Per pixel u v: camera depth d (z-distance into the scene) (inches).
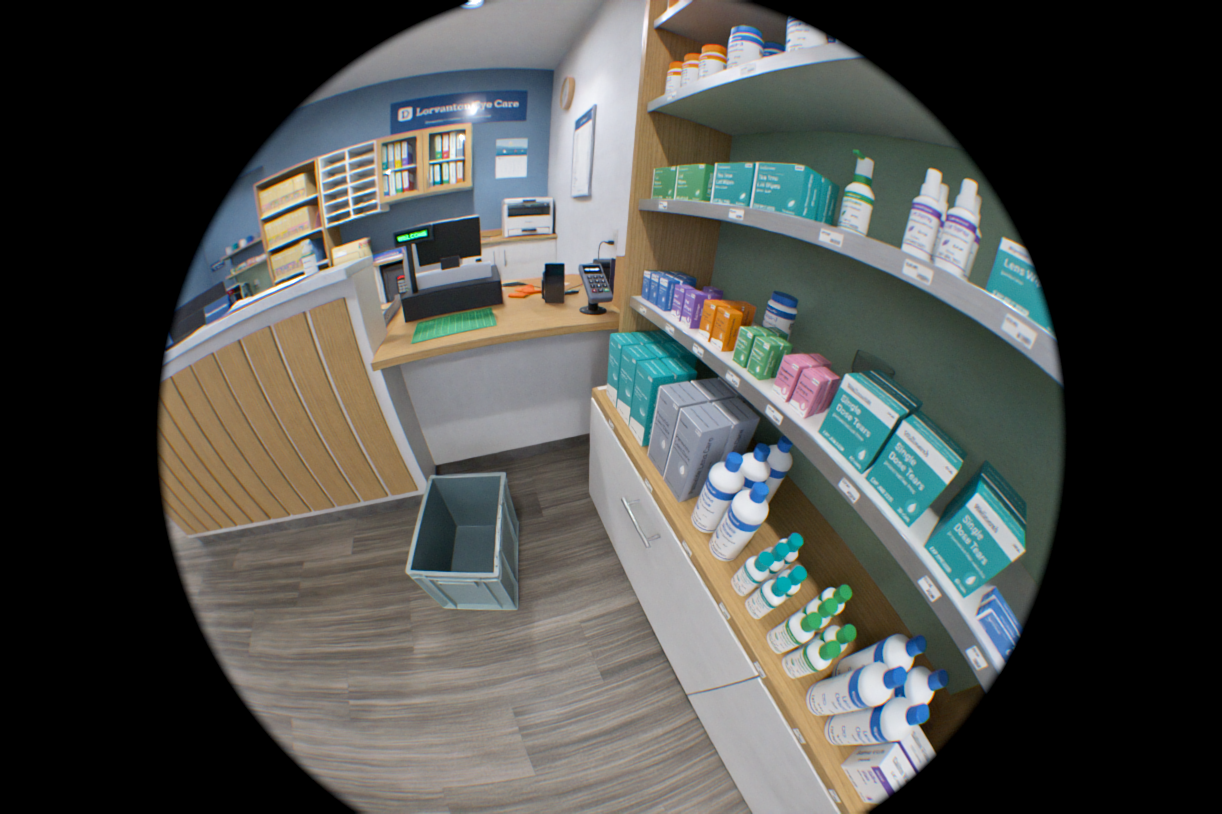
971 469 11.10
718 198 16.87
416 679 27.62
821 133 13.41
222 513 27.19
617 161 45.40
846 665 12.94
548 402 54.08
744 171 13.92
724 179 15.64
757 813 13.90
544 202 86.19
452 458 53.21
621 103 36.83
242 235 58.41
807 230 11.28
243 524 31.02
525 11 25.78
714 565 21.42
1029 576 5.91
